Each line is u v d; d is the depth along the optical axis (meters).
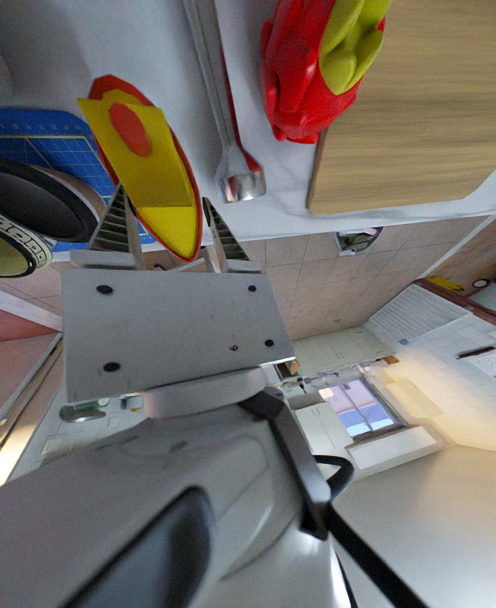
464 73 0.163
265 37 0.116
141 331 0.078
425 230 1.295
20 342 1.273
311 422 2.118
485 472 1.512
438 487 1.480
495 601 0.728
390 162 0.216
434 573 0.881
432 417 2.346
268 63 0.119
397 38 0.137
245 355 0.092
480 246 1.672
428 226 1.265
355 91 0.120
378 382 2.769
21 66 0.119
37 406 0.959
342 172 0.213
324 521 0.054
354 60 0.095
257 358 0.094
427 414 2.148
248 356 0.093
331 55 0.097
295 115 0.131
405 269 1.725
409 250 1.466
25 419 0.910
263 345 0.098
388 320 2.500
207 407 0.063
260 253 1.125
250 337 0.097
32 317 1.155
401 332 2.365
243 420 0.066
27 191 0.118
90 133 0.149
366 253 1.371
